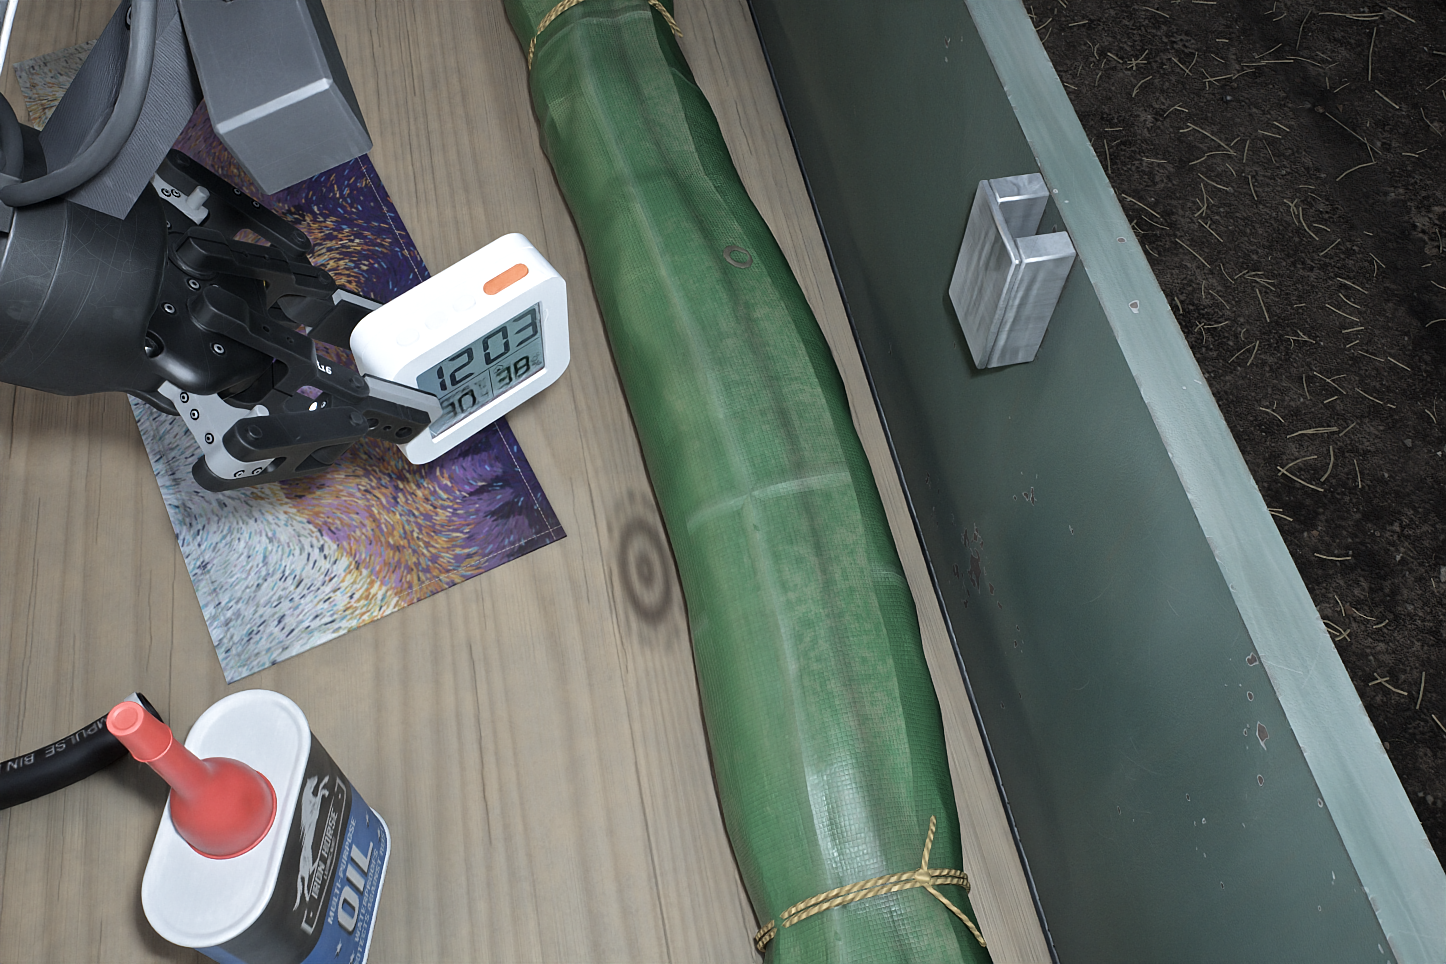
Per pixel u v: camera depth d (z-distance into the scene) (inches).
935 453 27.71
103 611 28.53
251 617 28.46
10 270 13.33
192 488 30.15
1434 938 13.86
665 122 30.93
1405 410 58.18
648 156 30.41
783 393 26.76
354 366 32.09
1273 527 16.50
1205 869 17.95
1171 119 67.72
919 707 24.12
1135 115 67.78
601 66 31.89
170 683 27.69
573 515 30.08
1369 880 14.17
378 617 28.53
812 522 25.13
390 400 18.23
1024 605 23.63
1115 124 67.39
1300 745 14.97
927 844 22.16
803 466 25.79
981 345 20.68
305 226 34.46
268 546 29.39
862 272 31.39
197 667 27.89
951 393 25.92
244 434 15.20
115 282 14.20
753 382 26.79
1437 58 70.65
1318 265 62.60
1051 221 19.63
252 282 17.12
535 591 29.02
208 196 17.45
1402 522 55.15
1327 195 65.04
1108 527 19.35
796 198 35.48
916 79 24.94
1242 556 16.27
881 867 21.91
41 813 26.17
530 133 36.56
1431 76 69.88
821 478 25.70
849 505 25.44
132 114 11.35
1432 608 53.02
